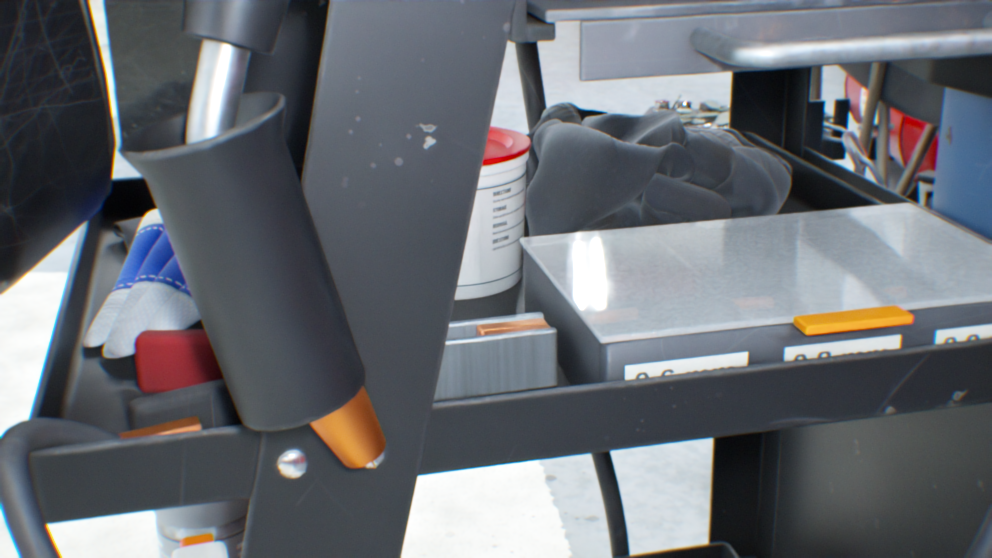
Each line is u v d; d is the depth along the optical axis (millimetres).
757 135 842
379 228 418
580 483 1338
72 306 571
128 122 2749
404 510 457
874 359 488
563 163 691
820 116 818
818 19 421
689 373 471
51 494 426
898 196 711
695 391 473
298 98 761
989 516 504
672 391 471
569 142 693
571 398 462
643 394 469
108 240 718
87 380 536
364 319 428
